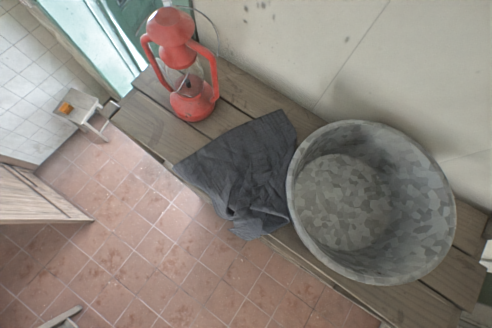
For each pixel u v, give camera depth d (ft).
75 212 6.840
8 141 6.404
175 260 6.913
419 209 1.433
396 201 1.586
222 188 1.619
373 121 1.433
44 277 6.690
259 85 1.893
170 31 1.060
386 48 1.142
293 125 1.800
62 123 7.399
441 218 1.309
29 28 5.371
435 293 1.494
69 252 6.888
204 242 7.087
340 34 1.226
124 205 7.324
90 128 6.966
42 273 6.717
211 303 6.619
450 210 1.287
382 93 1.360
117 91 6.745
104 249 6.938
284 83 1.834
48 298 6.547
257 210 1.589
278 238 1.556
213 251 7.021
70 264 6.798
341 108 1.668
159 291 6.664
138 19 5.937
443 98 1.184
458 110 1.193
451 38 0.972
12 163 6.820
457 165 1.492
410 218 1.465
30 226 7.066
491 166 1.364
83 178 7.528
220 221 7.282
